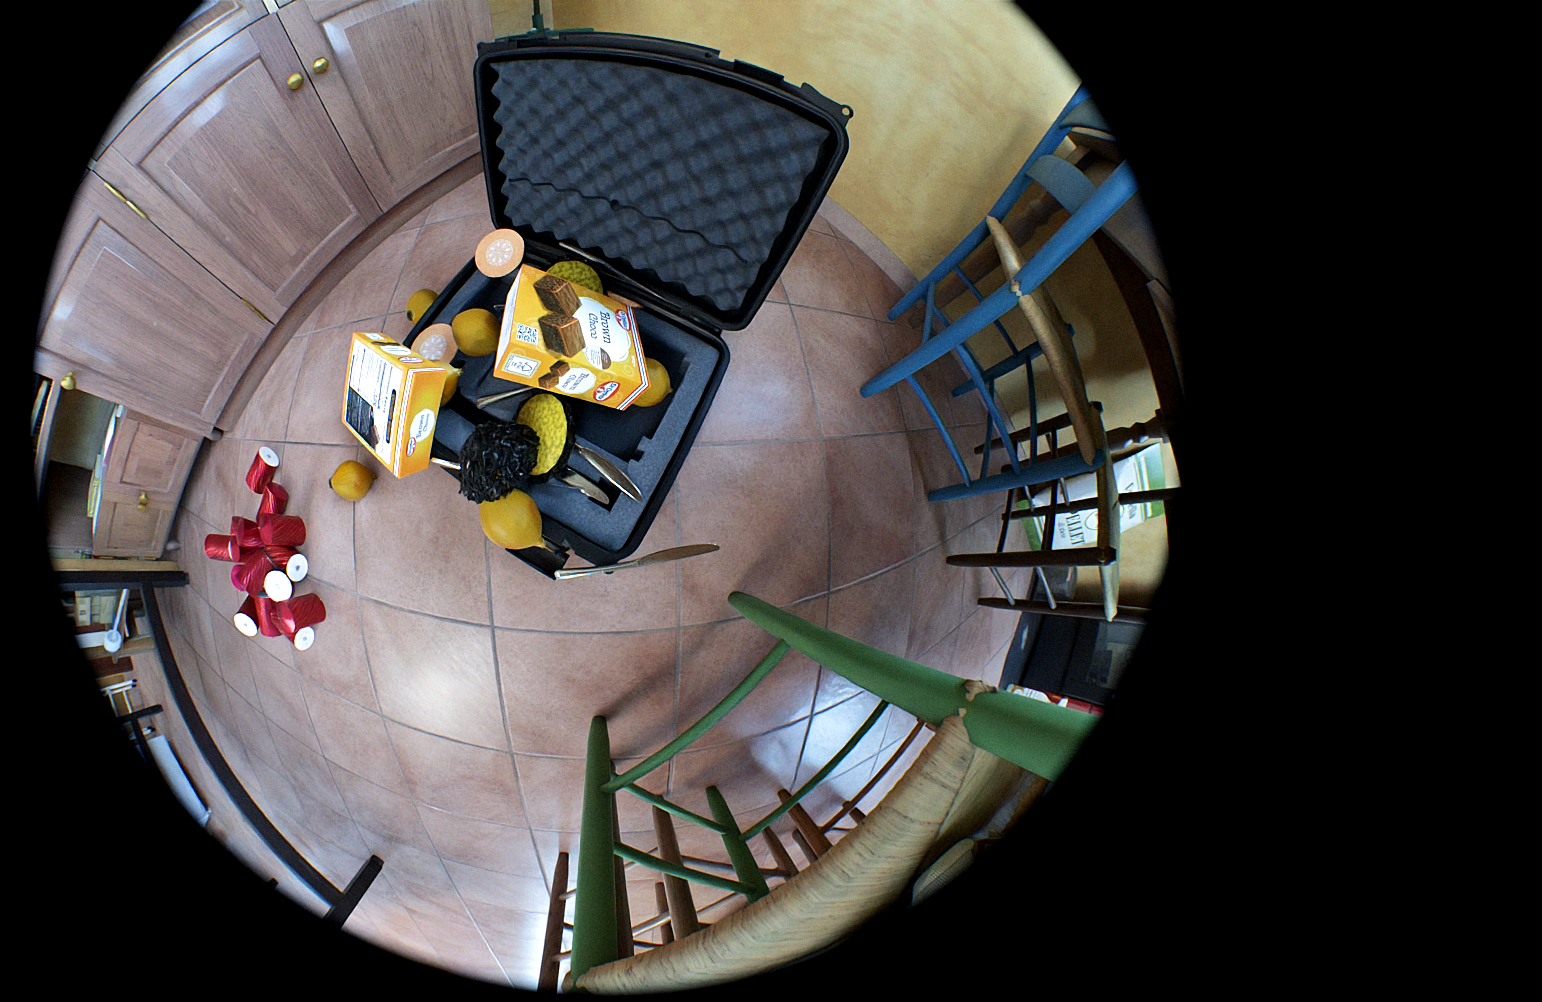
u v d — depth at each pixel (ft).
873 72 0.843
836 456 1.745
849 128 1.466
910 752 0.828
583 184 1.355
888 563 1.516
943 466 1.714
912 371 1.351
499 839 0.775
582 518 1.429
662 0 1.235
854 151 1.622
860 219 2.143
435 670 1.320
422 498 1.638
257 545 1.208
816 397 1.858
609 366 1.256
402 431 1.172
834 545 1.580
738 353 1.929
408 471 1.275
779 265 1.159
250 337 1.432
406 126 1.432
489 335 1.485
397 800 0.803
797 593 1.502
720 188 1.064
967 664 1.059
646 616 1.488
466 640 1.405
